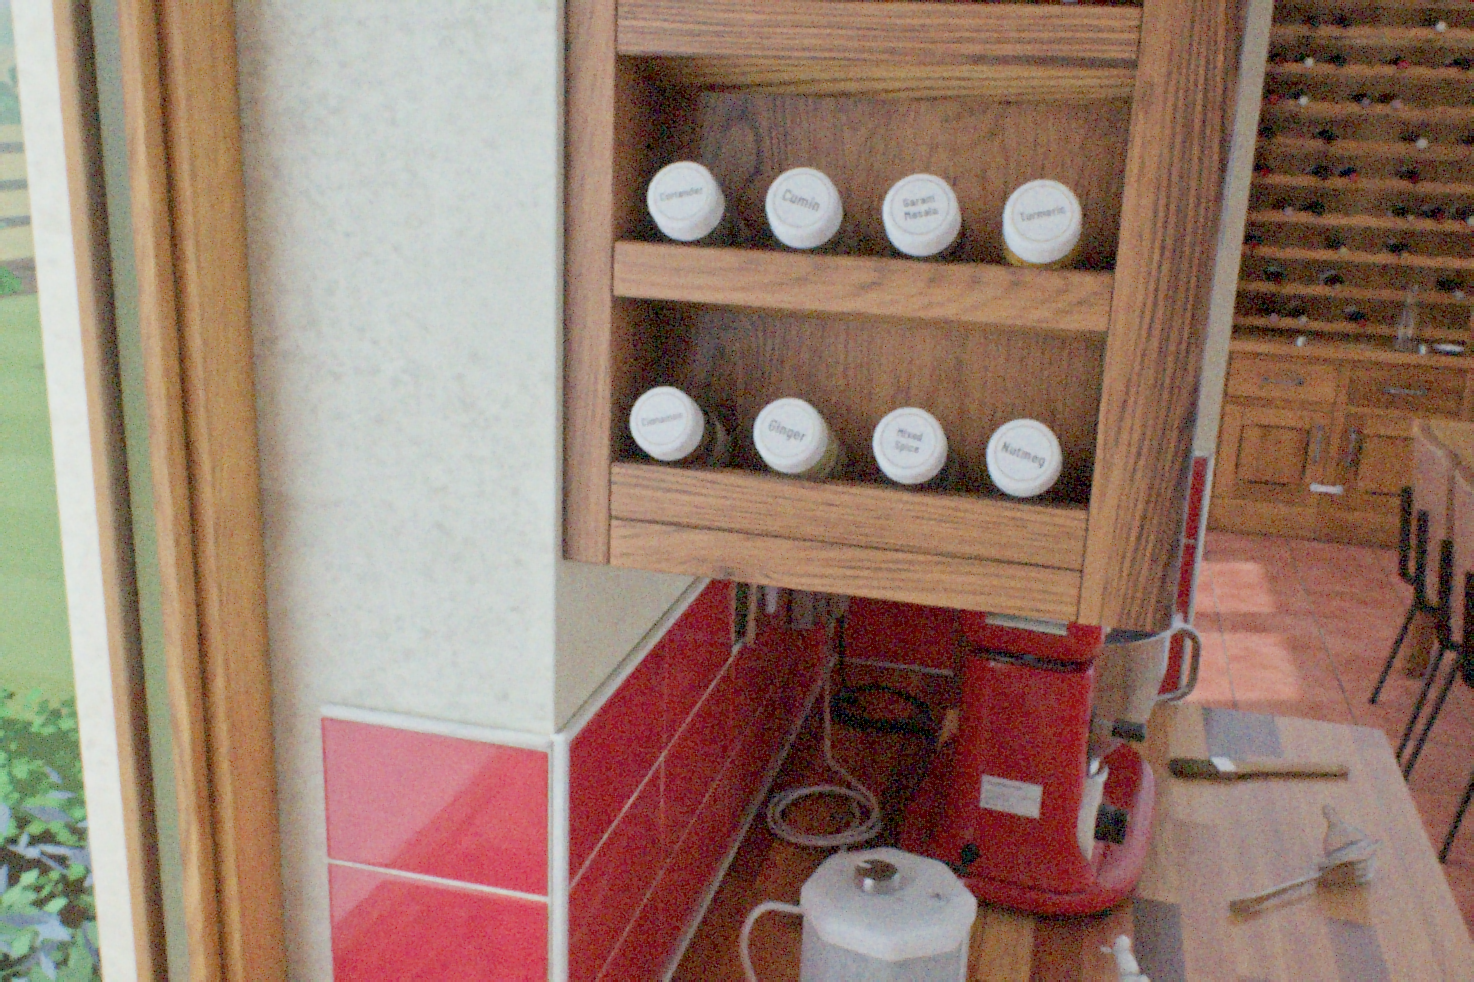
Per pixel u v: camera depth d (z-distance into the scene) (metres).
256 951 0.921
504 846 0.888
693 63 0.807
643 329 0.857
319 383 0.846
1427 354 5.339
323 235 0.822
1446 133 5.520
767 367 0.875
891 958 0.970
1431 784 3.581
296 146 0.812
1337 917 1.288
